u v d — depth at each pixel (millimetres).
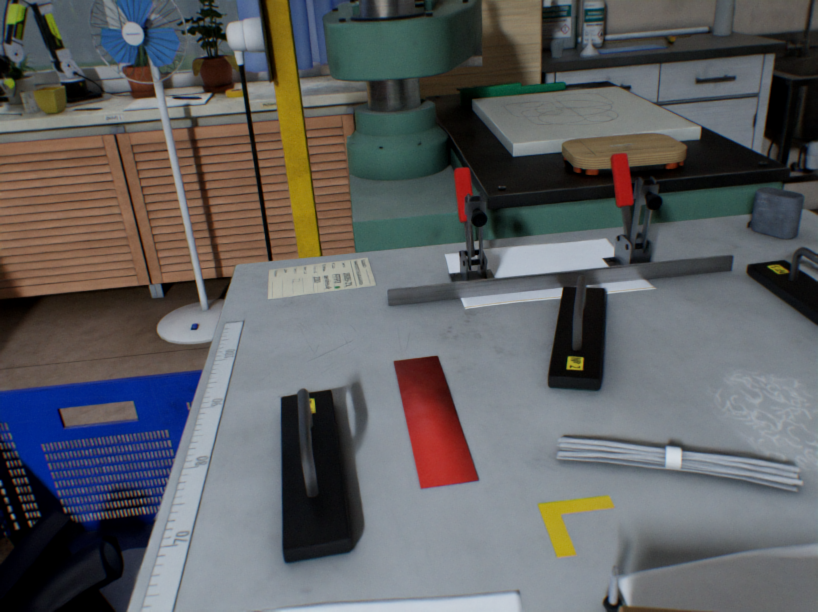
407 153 1494
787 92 2843
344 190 2988
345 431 722
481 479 644
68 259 3009
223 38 3021
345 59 1449
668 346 827
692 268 987
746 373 767
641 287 966
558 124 1497
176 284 3262
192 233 2773
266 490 650
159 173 2890
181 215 2965
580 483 631
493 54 2542
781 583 522
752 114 2892
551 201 1202
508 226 1215
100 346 2777
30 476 1194
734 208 1241
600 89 1795
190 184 2925
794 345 811
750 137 2931
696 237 1108
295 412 729
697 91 2832
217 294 3135
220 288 3190
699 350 815
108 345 2780
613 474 639
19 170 2832
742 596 515
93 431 1170
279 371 834
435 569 556
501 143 1491
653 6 3103
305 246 1968
